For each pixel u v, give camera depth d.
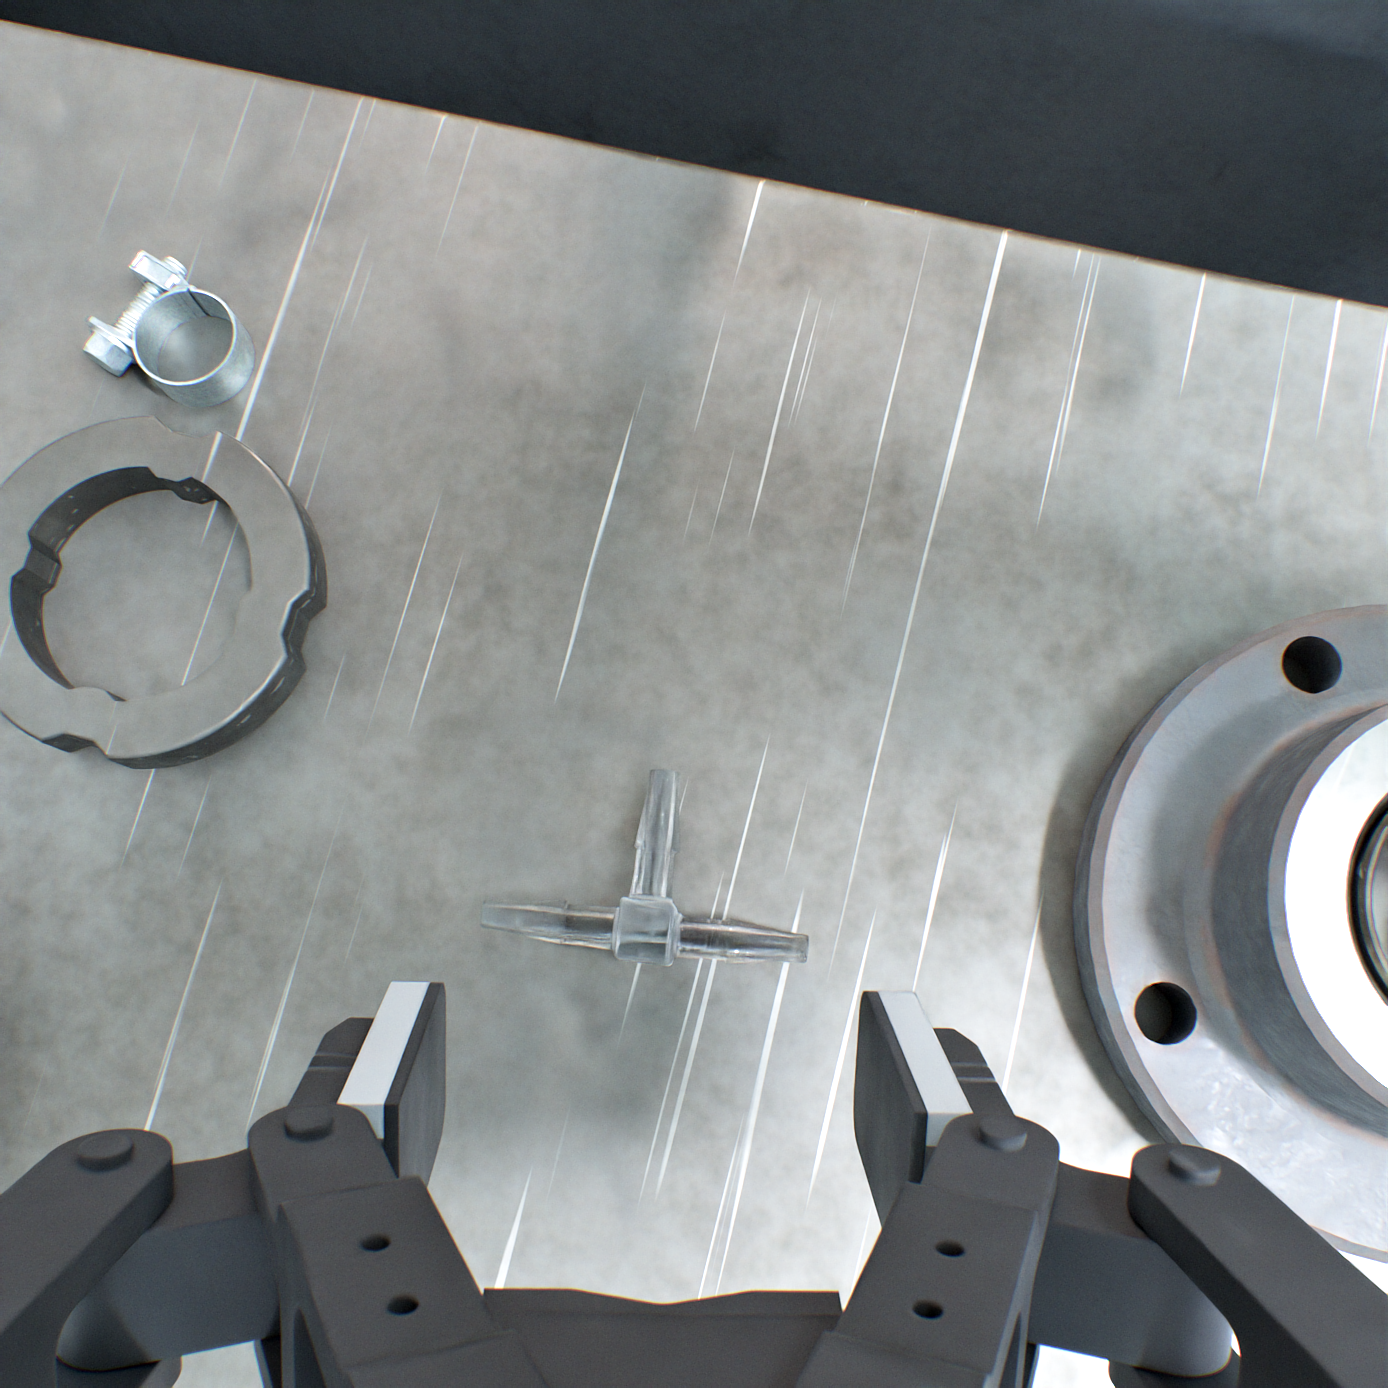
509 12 0.468
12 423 0.276
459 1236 0.242
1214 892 0.233
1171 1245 0.134
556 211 0.282
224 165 0.286
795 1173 0.242
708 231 0.280
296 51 0.520
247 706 0.251
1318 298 0.273
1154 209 0.484
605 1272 0.240
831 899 0.252
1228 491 0.265
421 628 0.265
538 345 0.276
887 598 0.263
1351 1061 0.205
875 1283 0.112
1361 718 0.217
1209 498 0.265
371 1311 0.106
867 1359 0.099
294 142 0.287
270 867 0.256
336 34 0.504
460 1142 0.245
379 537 0.269
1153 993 0.247
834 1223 0.240
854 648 0.261
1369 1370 0.112
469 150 0.285
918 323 0.274
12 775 0.261
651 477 0.270
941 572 0.264
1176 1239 0.133
